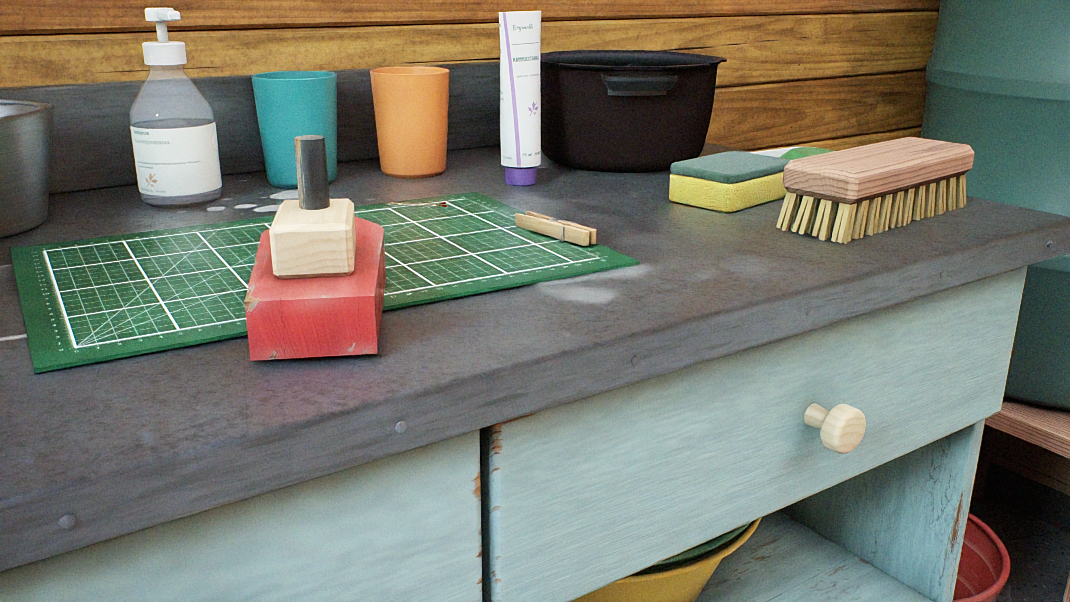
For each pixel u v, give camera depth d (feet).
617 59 3.395
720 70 4.082
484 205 2.519
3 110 2.438
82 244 2.135
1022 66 3.875
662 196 2.688
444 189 2.758
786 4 4.200
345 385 1.444
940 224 2.404
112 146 2.715
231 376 1.473
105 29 2.683
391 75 2.778
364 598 1.558
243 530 1.394
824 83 4.490
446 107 2.899
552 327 1.686
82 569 1.271
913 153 2.396
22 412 1.349
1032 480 5.967
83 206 2.531
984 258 2.258
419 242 2.168
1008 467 5.764
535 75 2.746
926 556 2.963
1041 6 3.775
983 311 2.457
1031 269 4.018
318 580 1.496
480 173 2.982
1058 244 2.450
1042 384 4.138
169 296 1.797
